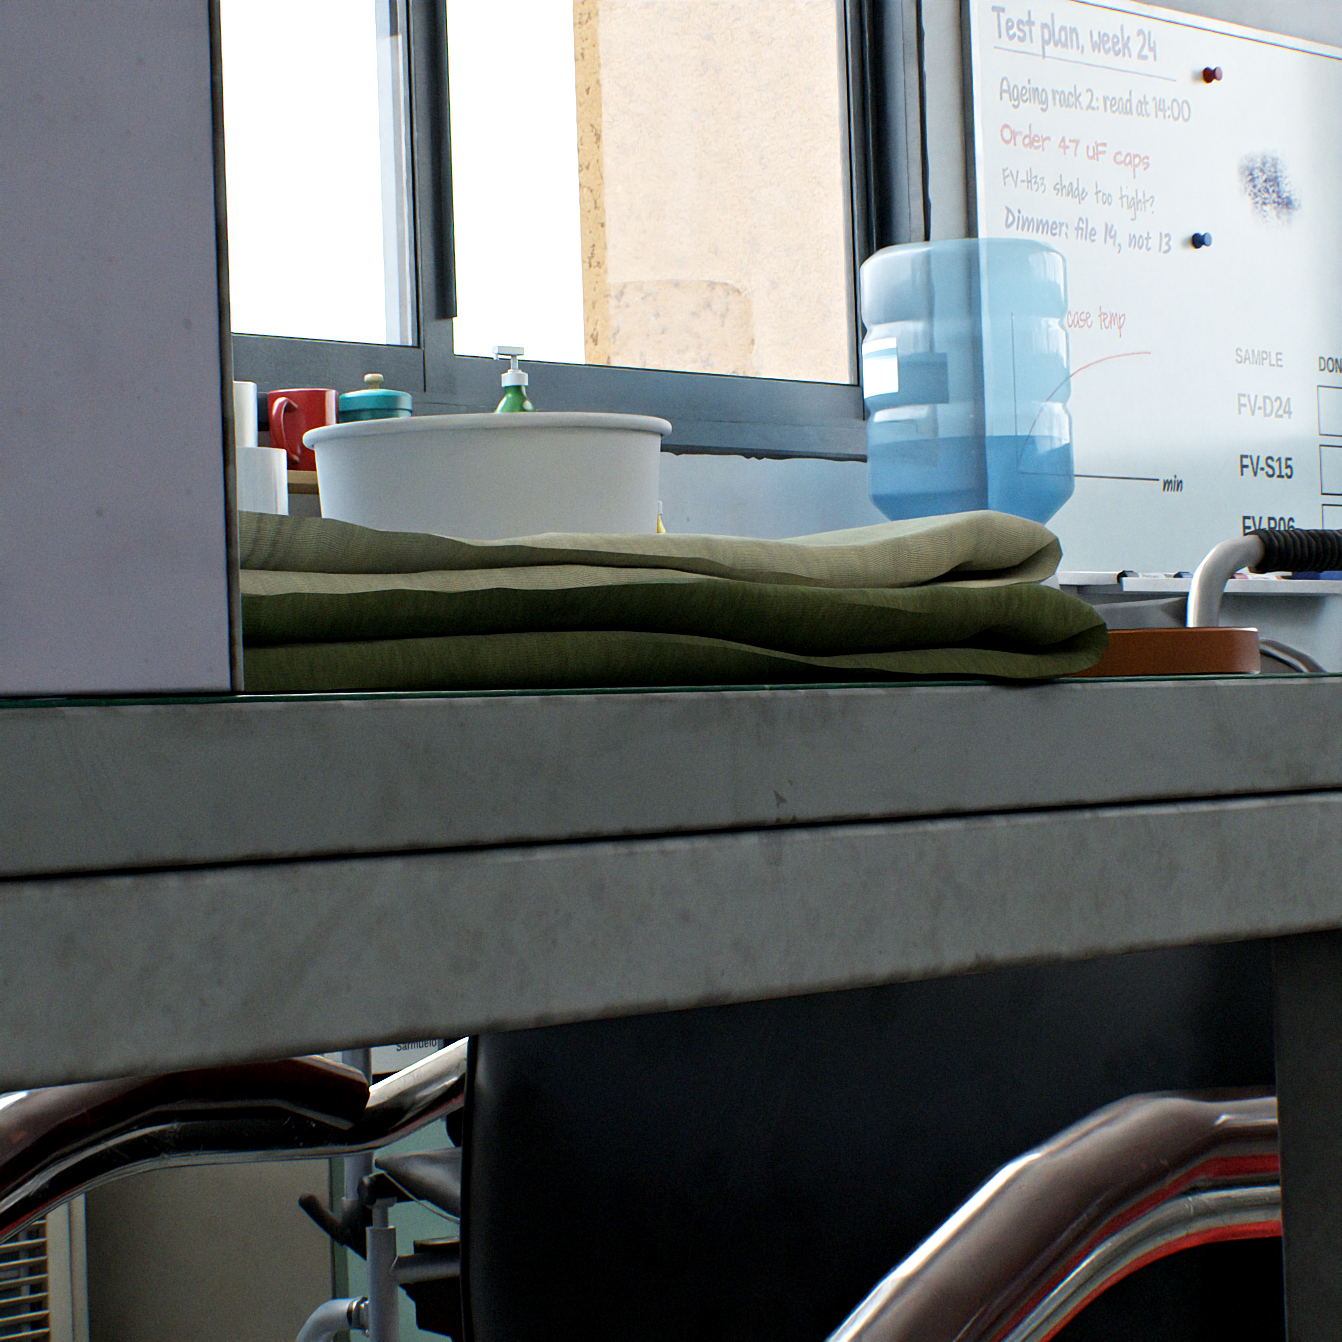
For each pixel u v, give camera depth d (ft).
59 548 1.954
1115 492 18.520
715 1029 5.327
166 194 2.021
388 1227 8.899
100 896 1.957
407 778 2.130
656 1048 5.380
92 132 1.983
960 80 17.744
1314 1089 3.045
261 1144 5.452
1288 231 19.875
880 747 2.468
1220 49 19.431
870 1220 5.116
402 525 3.231
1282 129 19.870
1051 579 16.353
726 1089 5.300
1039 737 2.607
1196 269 19.169
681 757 2.313
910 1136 5.082
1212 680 2.787
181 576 2.018
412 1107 5.666
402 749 2.127
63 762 1.938
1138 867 2.700
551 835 2.221
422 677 2.427
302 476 13.795
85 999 1.947
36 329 1.948
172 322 2.021
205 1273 12.143
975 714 2.550
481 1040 5.606
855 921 2.445
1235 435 19.390
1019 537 2.715
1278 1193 4.260
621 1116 5.397
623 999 2.268
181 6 2.035
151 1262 12.302
